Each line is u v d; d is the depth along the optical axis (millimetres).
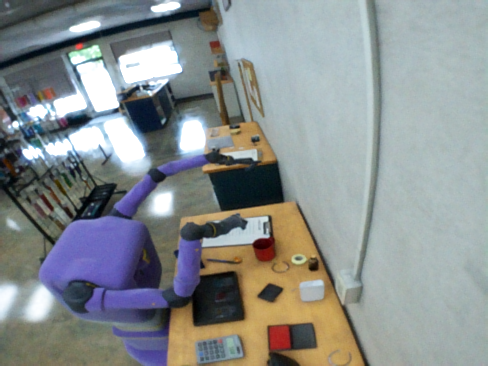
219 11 3260
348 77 479
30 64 7173
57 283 906
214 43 6084
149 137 5576
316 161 908
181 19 6822
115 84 7906
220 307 1004
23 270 2495
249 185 2106
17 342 1701
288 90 1005
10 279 2388
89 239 1065
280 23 785
